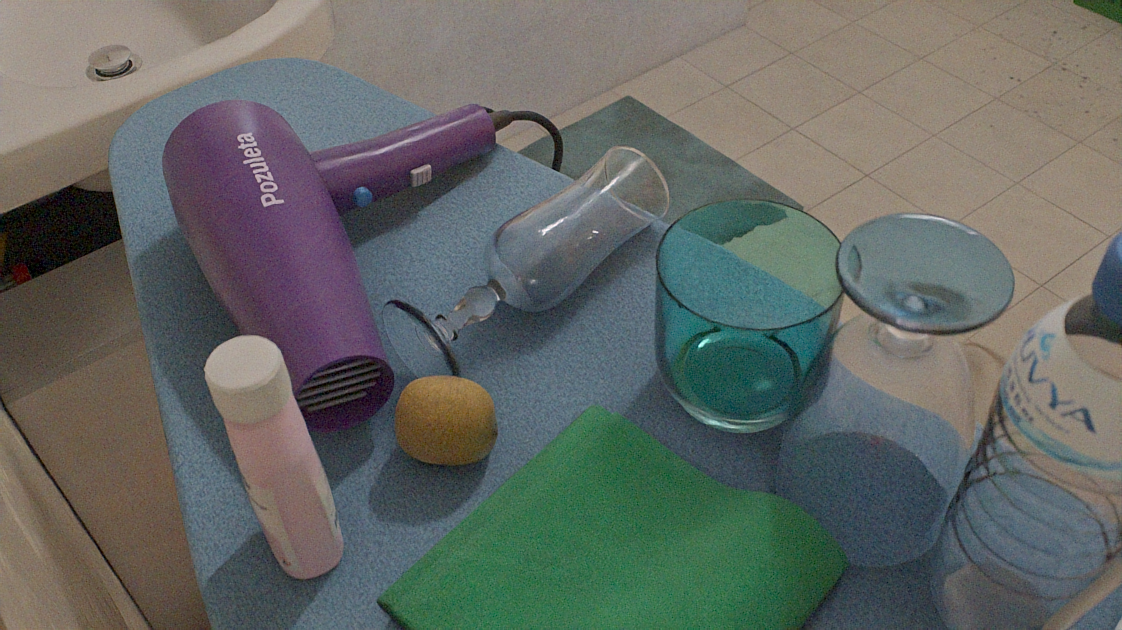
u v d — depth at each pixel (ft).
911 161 6.969
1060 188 6.726
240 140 1.912
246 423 1.366
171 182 1.959
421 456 1.670
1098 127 7.136
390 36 6.220
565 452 1.721
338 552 1.601
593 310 1.962
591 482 1.672
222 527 1.670
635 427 1.742
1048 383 1.122
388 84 6.410
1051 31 7.950
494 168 2.261
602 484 1.669
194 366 1.906
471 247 2.093
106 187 3.264
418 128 2.143
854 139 7.153
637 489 1.660
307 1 3.216
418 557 1.619
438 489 1.703
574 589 1.536
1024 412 1.155
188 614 4.350
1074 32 7.928
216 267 1.804
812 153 7.068
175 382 1.882
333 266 1.765
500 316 1.961
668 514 1.623
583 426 1.756
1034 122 7.201
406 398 1.647
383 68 6.320
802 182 6.868
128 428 3.593
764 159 7.045
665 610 1.455
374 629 1.540
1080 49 7.773
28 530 2.079
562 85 7.330
